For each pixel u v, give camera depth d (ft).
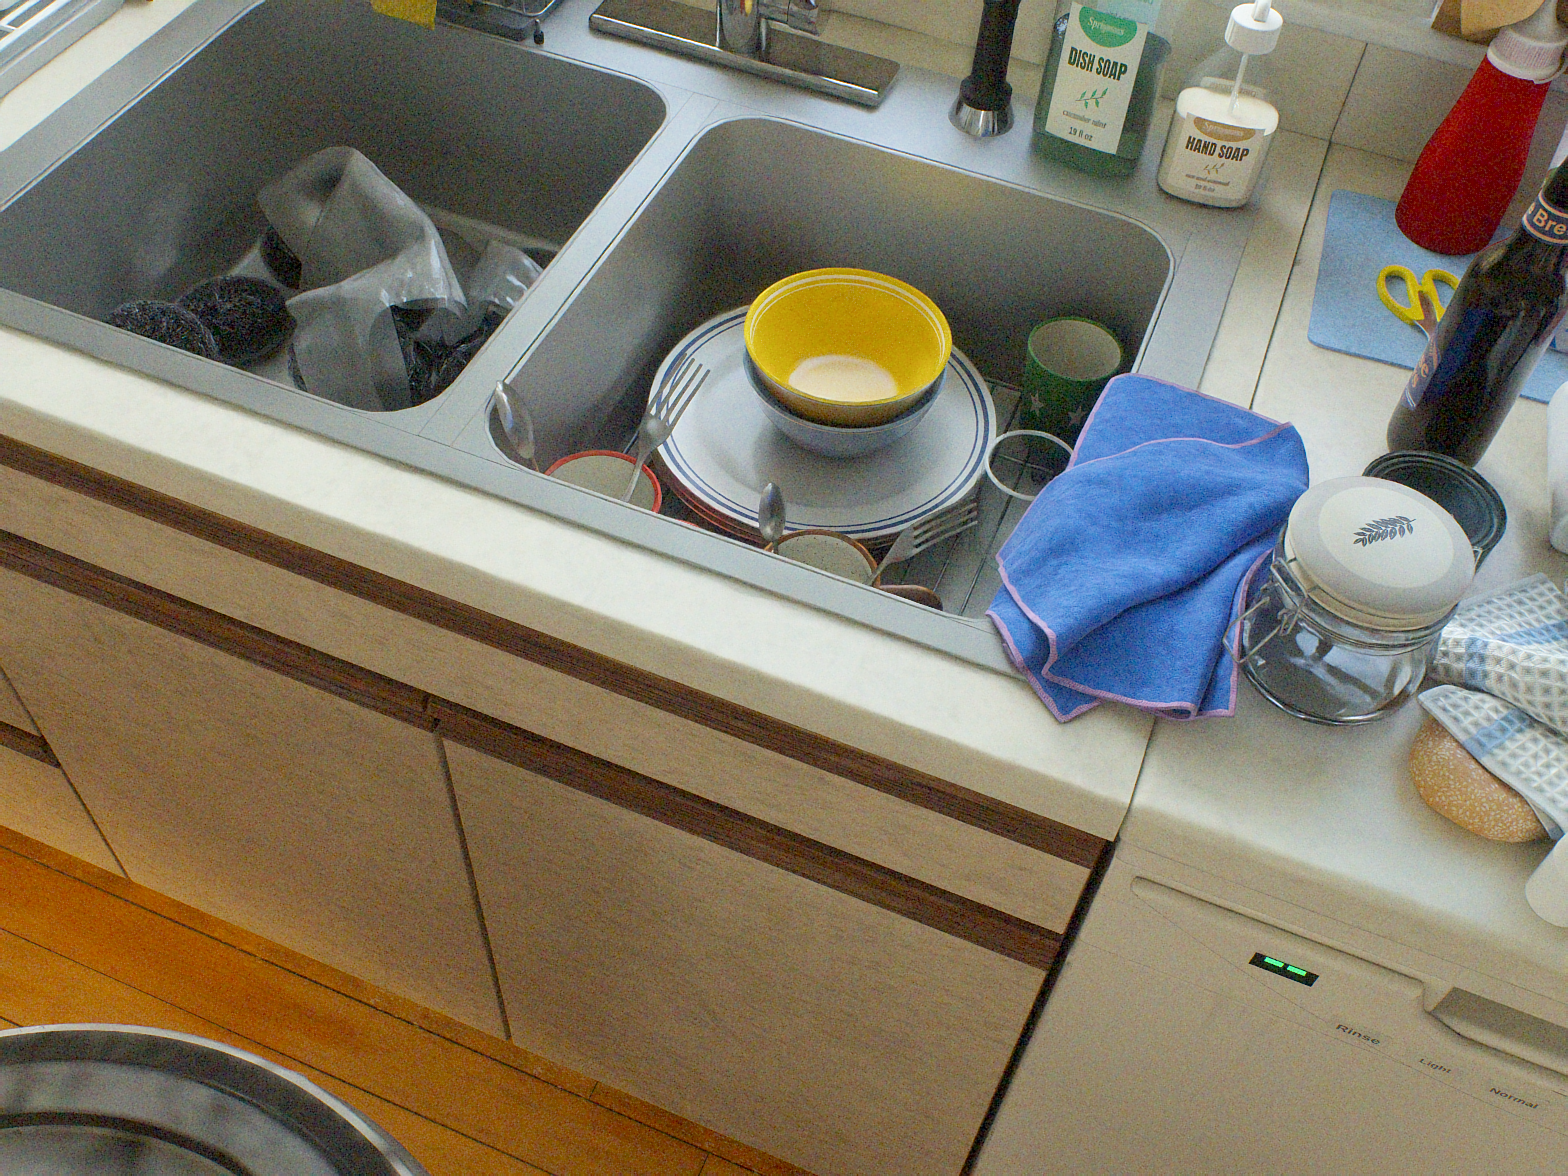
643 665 2.811
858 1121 4.250
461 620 3.096
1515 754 2.547
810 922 3.464
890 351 3.723
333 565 3.080
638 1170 5.064
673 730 3.072
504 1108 5.171
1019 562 2.869
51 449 3.076
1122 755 2.619
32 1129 2.679
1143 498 2.884
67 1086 2.679
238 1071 2.764
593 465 3.370
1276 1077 3.188
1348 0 3.548
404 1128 5.110
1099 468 2.968
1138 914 2.906
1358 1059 3.009
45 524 3.481
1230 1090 3.307
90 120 3.585
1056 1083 3.615
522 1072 5.253
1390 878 2.494
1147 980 3.100
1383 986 2.703
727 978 3.875
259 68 4.041
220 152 4.003
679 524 2.886
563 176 4.146
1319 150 3.801
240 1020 5.315
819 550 3.312
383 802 3.898
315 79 4.192
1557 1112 2.782
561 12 3.992
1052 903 2.997
